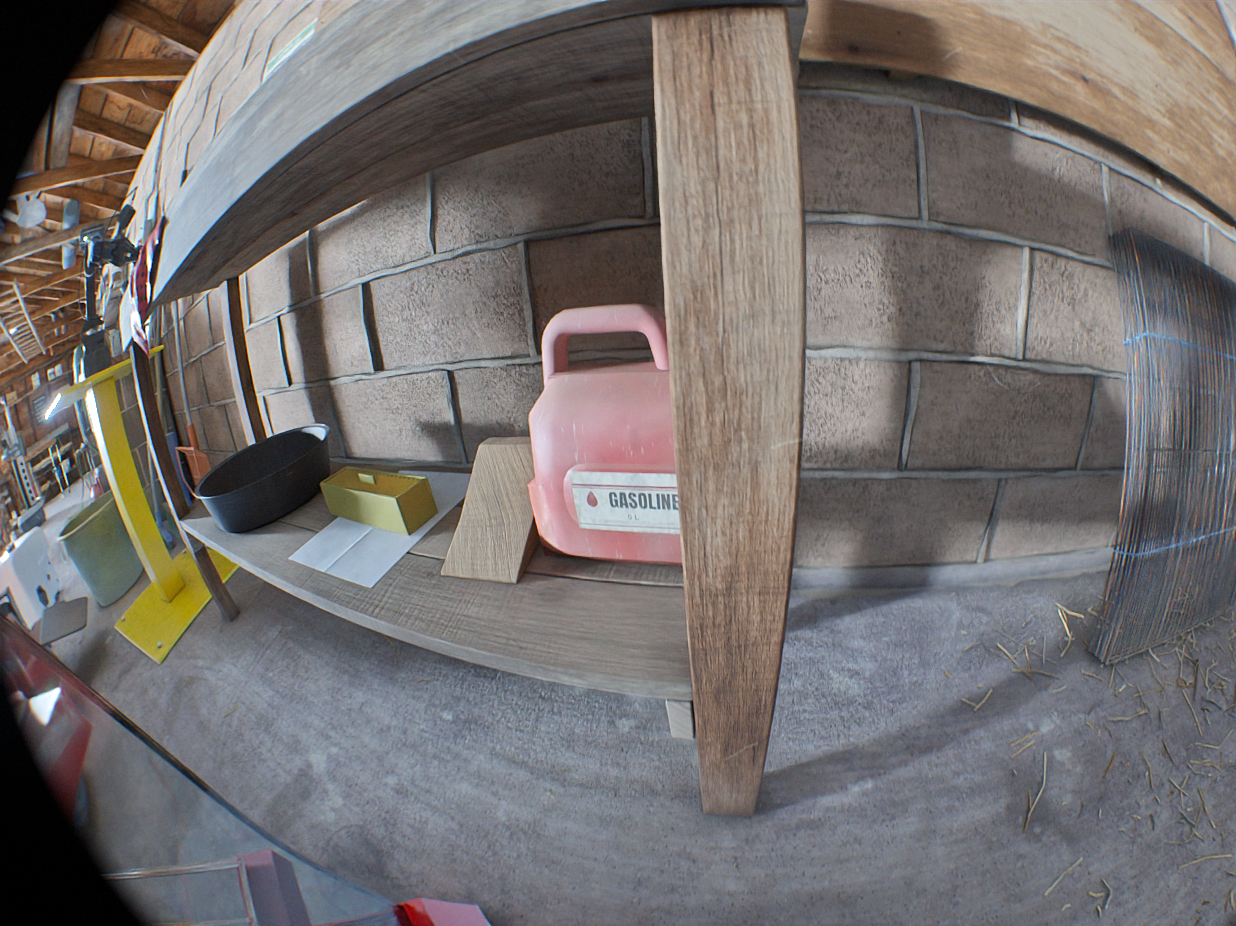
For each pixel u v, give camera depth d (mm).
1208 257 371
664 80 152
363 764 405
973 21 322
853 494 718
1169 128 265
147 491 825
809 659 653
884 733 498
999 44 330
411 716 517
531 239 615
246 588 709
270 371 801
